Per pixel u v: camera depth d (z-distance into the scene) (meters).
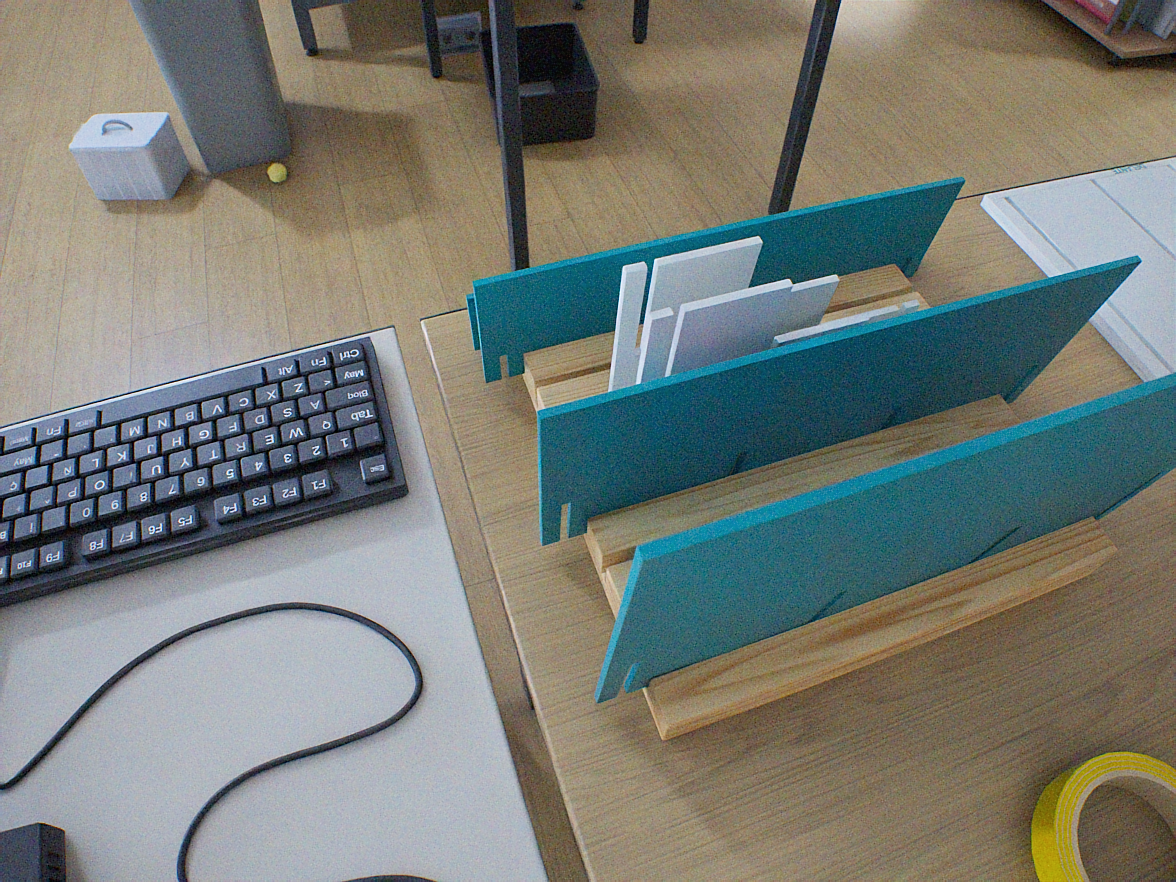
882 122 2.338
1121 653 0.444
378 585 0.471
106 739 0.412
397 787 0.402
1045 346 0.471
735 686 0.401
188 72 1.904
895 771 0.407
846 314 0.558
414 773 0.407
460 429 0.539
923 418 0.503
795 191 2.125
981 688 0.434
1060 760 0.408
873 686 0.435
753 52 2.574
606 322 0.536
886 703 0.429
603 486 0.428
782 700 0.431
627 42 2.602
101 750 0.408
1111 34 2.584
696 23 2.690
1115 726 0.419
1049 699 0.429
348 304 1.860
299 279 1.911
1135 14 2.534
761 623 0.373
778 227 0.508
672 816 0.395
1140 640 0.449
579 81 2.374
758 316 0.397
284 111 2.301
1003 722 0.422
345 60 2.537
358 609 0.461
